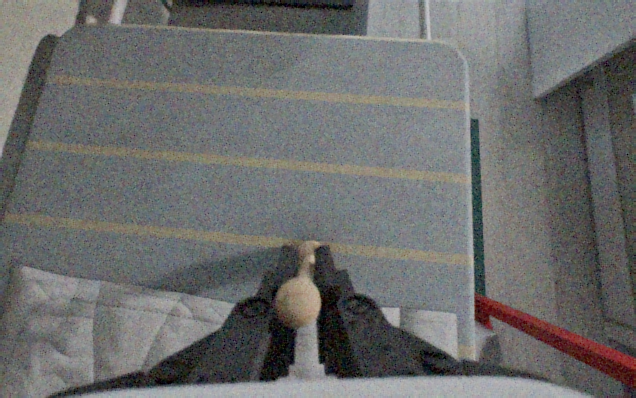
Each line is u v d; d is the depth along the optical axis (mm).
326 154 176
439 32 1177
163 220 171
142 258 167
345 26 218
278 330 64
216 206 172
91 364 155
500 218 1015
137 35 199
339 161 175
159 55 195
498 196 1031
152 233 170
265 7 224
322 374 150
